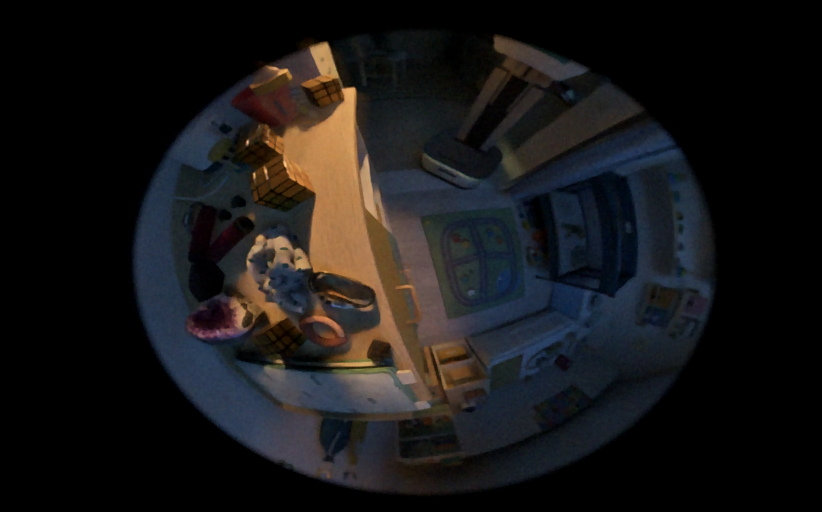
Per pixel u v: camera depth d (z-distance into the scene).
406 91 0.768
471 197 1.056
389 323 0.194
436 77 0.730
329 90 0.088
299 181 0.118
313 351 0.186
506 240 1.137
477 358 0.992
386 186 0.963
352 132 0.146
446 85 0.784
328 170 0.153
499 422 0.562
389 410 0.179
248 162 0.100
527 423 0.464
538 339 0.919
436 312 1.152
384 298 0.190
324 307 0.179
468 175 0.773
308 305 0.175
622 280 0.589
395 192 0.979
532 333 1.015
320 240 0.167
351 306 0.154
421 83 0.748
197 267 0.095
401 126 0.879
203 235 0.092
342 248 0.173
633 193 0.449
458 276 1.124
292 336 0.157
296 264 0.142
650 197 0.330
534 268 1.225
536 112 0.373
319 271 0.157
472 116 0.474
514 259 1.172
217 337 0.074
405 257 1.059
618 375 0.475
